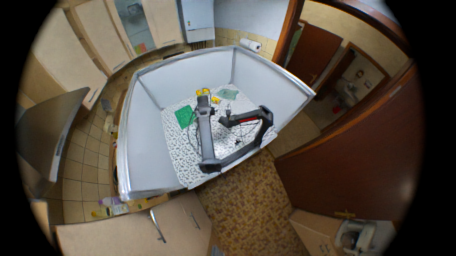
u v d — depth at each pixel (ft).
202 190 4.308
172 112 3.469
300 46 4.375
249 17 2.154
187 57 2.509
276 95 2.522
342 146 1.370
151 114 2.467
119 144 0.861
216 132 3.036
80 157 0.978
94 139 1.643
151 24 2.017
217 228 3.280
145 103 2.267
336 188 1.447
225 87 4.241
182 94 3.587
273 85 2.446
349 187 1.045
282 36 1.771
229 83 4.309
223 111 3.481
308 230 1.753
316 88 5.090
